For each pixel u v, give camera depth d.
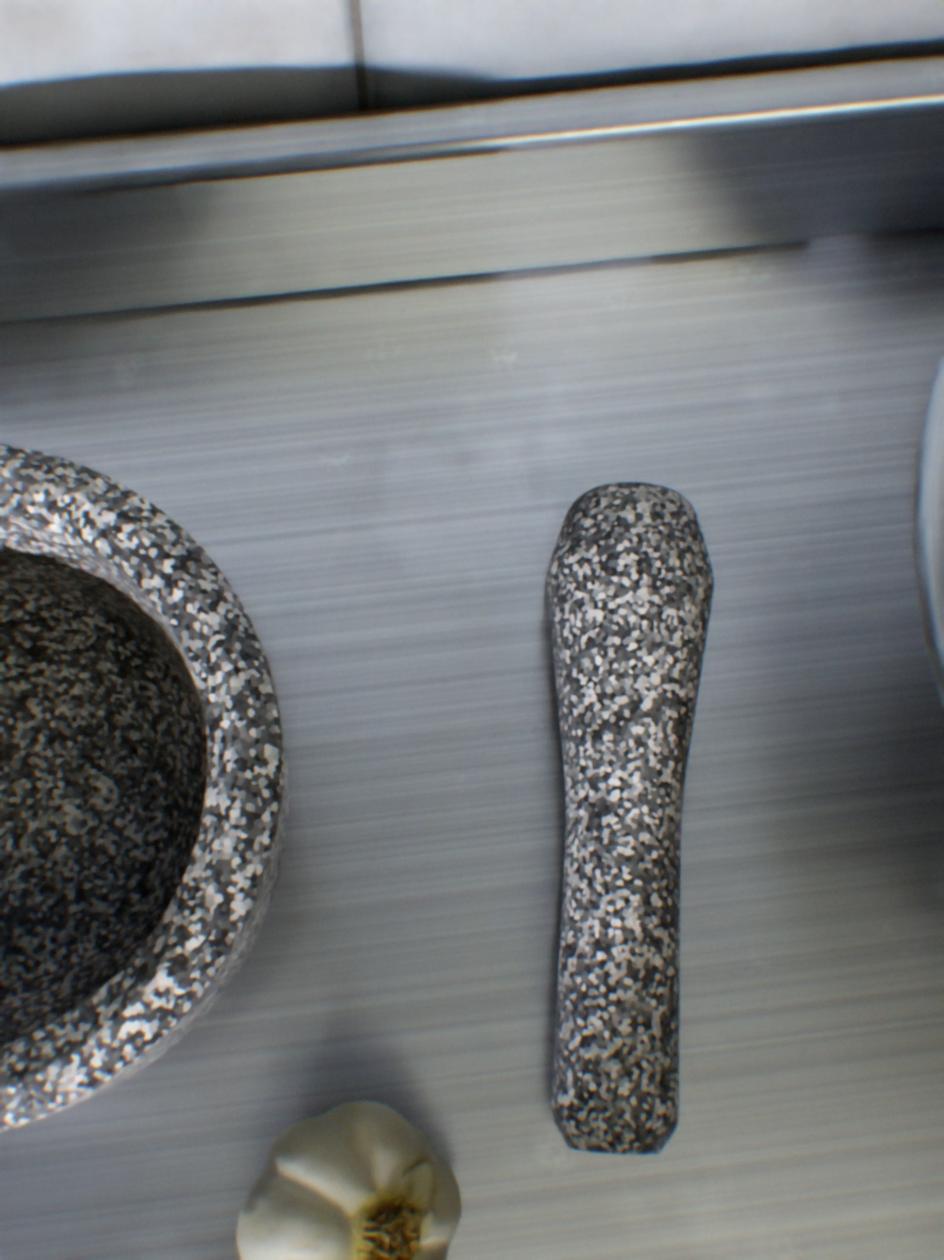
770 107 0.358
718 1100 0.356
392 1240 0.317
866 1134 0.355
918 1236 0.349
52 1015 0.322
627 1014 0.334
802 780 0.377
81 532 0.296
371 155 0.354
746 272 0.414
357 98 0.362
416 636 0.385
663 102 0.358
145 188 0.354
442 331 0.408
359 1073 0.357
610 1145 0.330
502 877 0.369
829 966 0.365
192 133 0.354
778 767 0.378
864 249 0.416
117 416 0.400
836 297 0.412
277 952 0.364
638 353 0.407
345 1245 0.313
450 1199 0.330
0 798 0.349
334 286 0.407
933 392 0.314
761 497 0.396
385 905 0.367
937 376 0.315
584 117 0.357
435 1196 0.328
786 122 0.360
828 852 0.372
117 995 0.271
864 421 0.403
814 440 0.401
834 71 0.361
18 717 0.354
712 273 0.414
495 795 0.375
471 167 0.361
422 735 0.378
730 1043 0.360
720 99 0.359
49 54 0.333
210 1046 0.358
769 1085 0.357
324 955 0.364
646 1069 0.332
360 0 0.330
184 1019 0.280
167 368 0.404
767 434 0.401
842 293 0.412
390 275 0.405
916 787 0.377
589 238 0.399
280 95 0.357
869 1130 0.355
